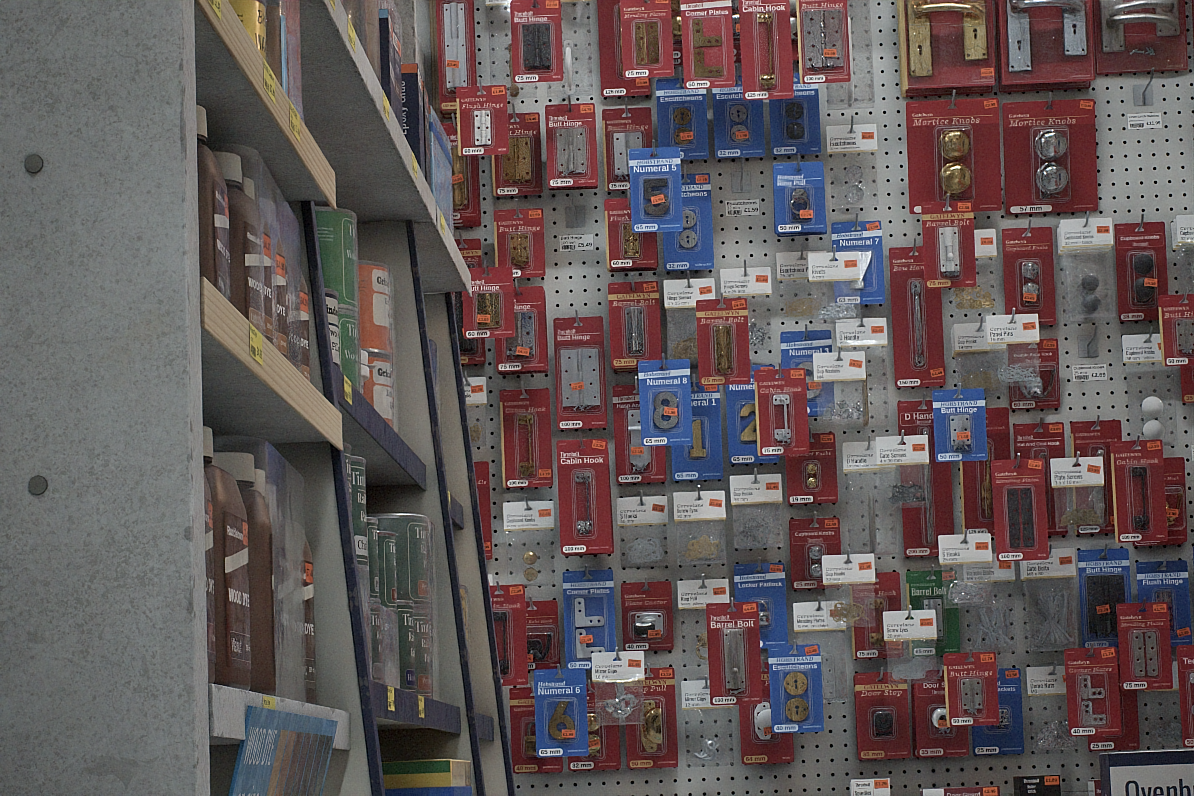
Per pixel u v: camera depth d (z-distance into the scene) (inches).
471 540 148.23
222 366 73.67
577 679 198.15
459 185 204.83
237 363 73.27
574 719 197.82
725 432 205.89
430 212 128.13
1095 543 203.89
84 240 64.37
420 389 129.81
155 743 62.88
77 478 63.69
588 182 205.24
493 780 146.62
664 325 207.04
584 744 197.58
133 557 63.42
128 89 64.78
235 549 72.50
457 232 208.48
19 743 62.99
